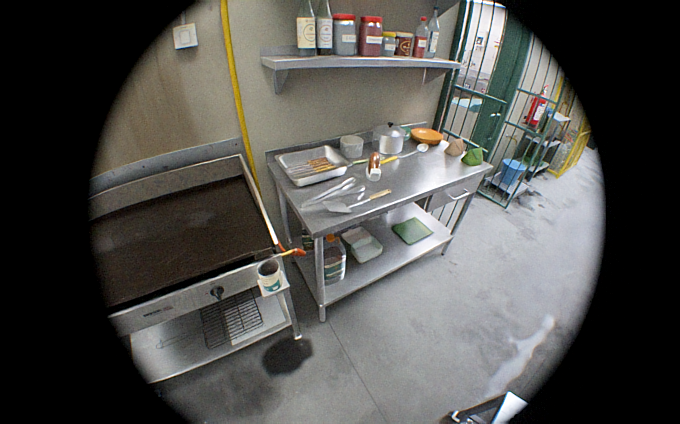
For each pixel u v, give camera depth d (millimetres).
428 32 1113
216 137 1010
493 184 2786
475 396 1089
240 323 1171
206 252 771
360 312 1465
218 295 736
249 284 835
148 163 900
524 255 1888
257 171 1220
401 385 1146
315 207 935
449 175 1191
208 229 857
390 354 1272
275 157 1115
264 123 1092
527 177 3007
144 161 886
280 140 1187
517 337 1337
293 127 1182
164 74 754
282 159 1142
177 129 897
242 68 900
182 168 963
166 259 734
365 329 1382
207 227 864
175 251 764
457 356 1262
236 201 996
